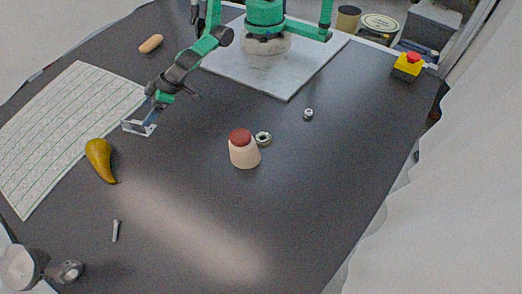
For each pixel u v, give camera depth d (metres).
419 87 0.648
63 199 0.510
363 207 0.485
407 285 0.205
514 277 0.090
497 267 0.107
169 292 0.410
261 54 0.694
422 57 1.373
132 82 0.690
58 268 0.363
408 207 0.387
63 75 0.739
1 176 0.541
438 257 0.178
